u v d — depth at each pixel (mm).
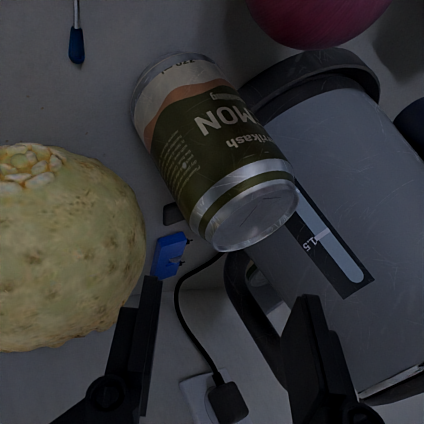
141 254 248
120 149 301
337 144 283
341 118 292
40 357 400
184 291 600
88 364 426
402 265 252
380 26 327
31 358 394
